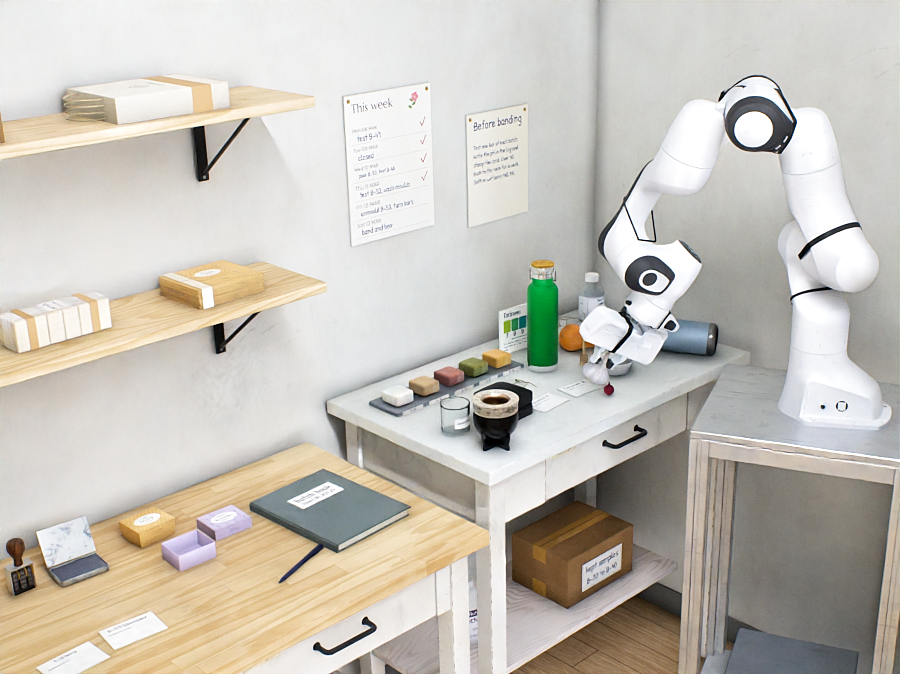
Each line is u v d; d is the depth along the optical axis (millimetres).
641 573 3192
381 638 2217
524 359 2917
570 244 3190
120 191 2251
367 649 2198
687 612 2561
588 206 3204
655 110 2995
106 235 2253
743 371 2702
